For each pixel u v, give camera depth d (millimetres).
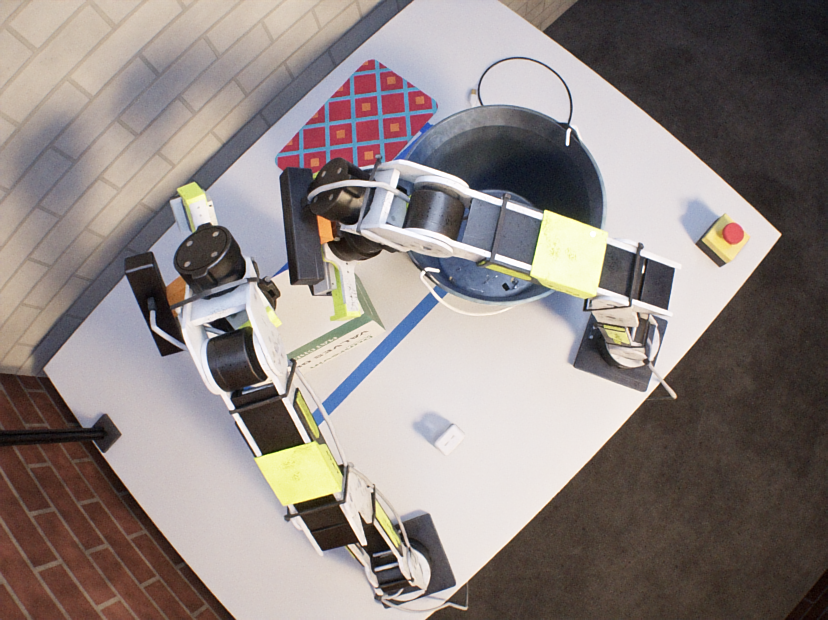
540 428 972
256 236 1092
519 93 1092
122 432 1048
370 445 997
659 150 1041
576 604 1711
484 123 865
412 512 968
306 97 1139
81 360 1086
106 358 1080
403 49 1137
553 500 1784
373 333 991
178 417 1042
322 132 1116
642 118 1057
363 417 1007
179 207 571
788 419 1741
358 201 526
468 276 1028
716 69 1998
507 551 1768
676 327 978
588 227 546
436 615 1751
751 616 1628
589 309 612
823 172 1880
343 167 521
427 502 968
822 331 1780
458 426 987
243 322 544
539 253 533
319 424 1013
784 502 1690
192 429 1035
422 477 977
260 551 980
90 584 876
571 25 2091
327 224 590
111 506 1121
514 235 534
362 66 1135
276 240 1086
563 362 989
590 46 2066
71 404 1071
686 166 1030
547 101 1083
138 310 1091
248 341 500
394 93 1115
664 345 975
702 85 1992
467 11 1139
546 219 538
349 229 541
